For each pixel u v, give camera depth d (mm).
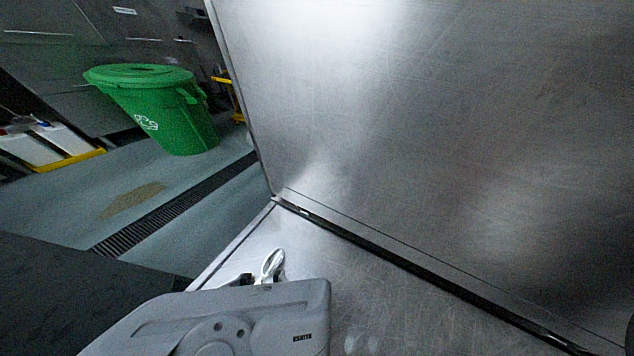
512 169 100
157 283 540
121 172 1210
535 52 68
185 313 131
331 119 135
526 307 190
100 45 1119
